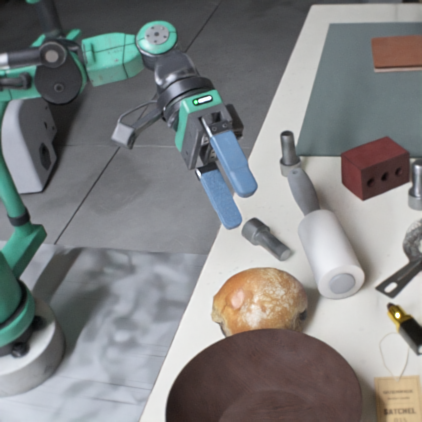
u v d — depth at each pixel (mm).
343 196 871
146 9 3831
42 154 2439
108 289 946
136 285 943
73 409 786
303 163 945
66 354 859
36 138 2410
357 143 956
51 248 1042
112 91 3033
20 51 570
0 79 607
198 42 3310
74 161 2601
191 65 613
